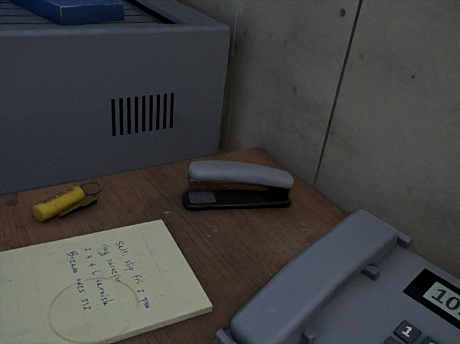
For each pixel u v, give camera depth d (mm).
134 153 732
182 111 740
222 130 867
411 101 505
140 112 701
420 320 384
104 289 441
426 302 395
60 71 608
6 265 456
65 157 672
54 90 616
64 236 514
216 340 390
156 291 446
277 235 557
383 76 530
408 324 379
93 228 531
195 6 862
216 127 795
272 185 588
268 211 599
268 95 722
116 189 607
